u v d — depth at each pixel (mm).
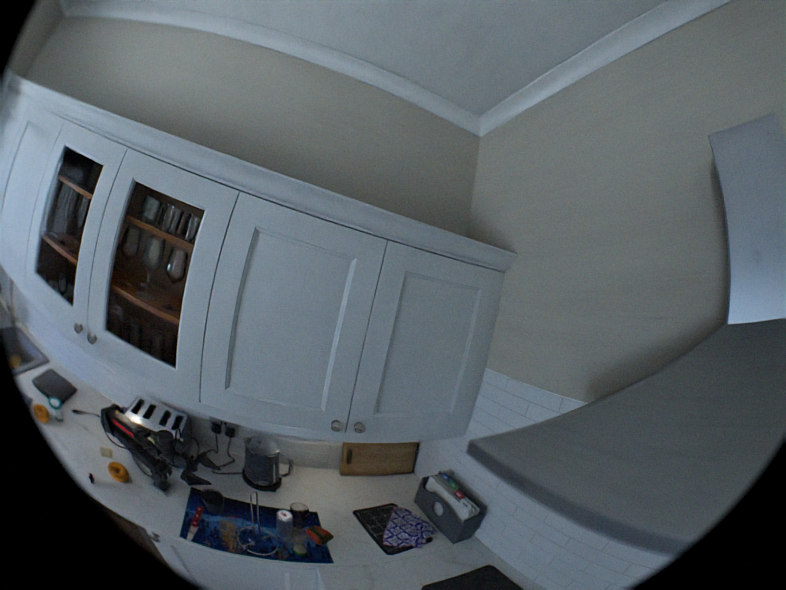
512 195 1215
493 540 428
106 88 649
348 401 732
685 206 480
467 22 941
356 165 1258
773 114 151
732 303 221
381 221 869
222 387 565
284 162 1110
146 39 773
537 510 420
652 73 618
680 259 463
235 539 218
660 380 243
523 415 711
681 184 502
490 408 849
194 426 654
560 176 974
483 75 1224
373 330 822
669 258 496
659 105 593
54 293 265
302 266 773
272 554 225
